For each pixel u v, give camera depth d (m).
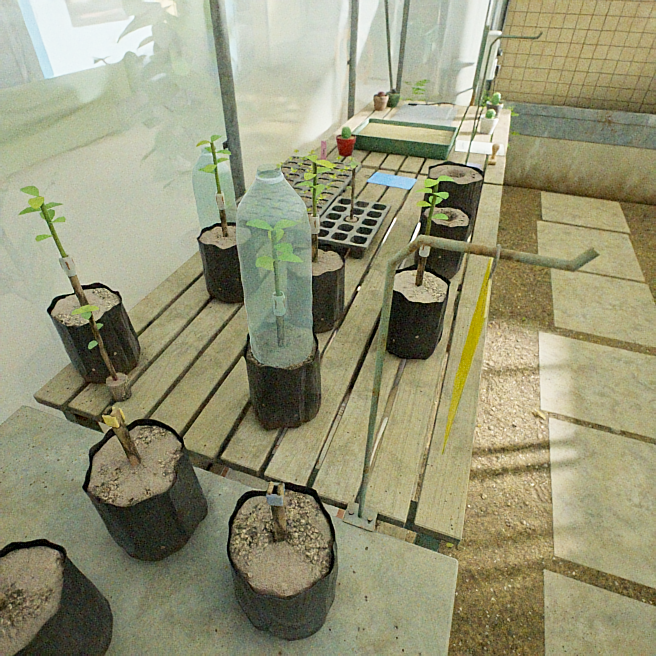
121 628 0.509
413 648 0.496
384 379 0.820
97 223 0.958
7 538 0.588
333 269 0.848
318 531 0.458
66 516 0.613
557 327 2.150
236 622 0.515
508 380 1.874
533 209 3.188
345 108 2.397
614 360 1.970
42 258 0.850
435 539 0.642
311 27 1.748
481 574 1.275
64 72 0.804
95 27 0.841
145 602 0.531
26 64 0.735
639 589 1.243
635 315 2.225
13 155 0.750
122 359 0.792
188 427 0.751
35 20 0.731
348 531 0.600
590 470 1.539
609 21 2.743
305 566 0.430
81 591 0.442
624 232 2.924
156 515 0.505
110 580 0.550
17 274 0.807
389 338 0.844
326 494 0.642
